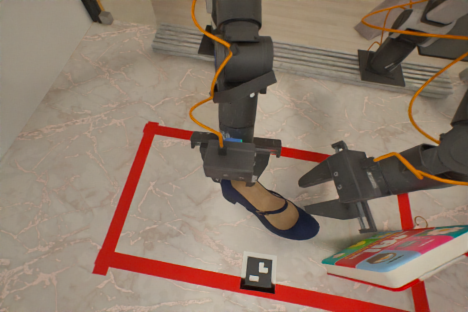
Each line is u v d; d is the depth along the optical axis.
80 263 0.435
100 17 0.701
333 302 0.432
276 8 2.184
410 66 0.676
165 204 0.492
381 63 0.622
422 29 0.510
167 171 0.524
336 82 0.672
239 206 0.500
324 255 0.467
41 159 0.519
